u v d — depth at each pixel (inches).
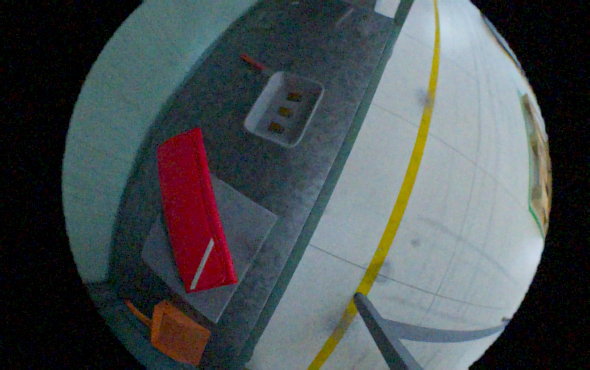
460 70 30.12
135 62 12.37
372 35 20.90
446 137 27.30
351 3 23.12
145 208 17.31
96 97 9.27
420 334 14.69
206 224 15.69
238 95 19.29
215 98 19.30
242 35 21.05
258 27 20.90
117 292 15.30
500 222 24.69
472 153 26.86
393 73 29.31
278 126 18.45
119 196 17.85
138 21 8.43
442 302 22.87
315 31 20.95
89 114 9.20
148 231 16.90
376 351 21.84
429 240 24.66
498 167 26.43
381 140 27.15
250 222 17.05
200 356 14.38
